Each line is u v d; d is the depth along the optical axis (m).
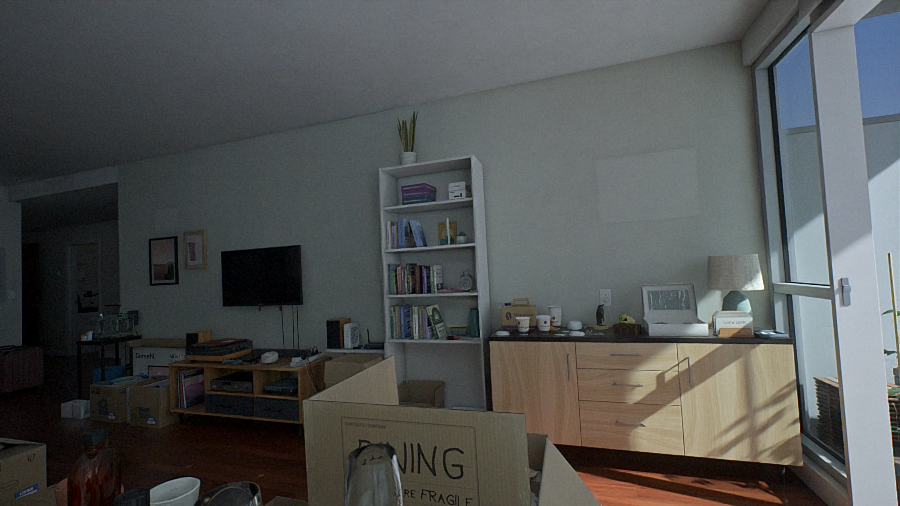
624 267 2.657
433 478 0.730
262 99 2.962
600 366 2.287
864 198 1.689
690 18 2.227
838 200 1.718
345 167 3.390
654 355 2.198
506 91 2.946
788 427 1.994
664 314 2.437
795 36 2.046
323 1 1.944
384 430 0.760
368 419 0.771
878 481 1.655
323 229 3.450
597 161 2.727
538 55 2.537
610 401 2.266
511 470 0.686
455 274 3.002
